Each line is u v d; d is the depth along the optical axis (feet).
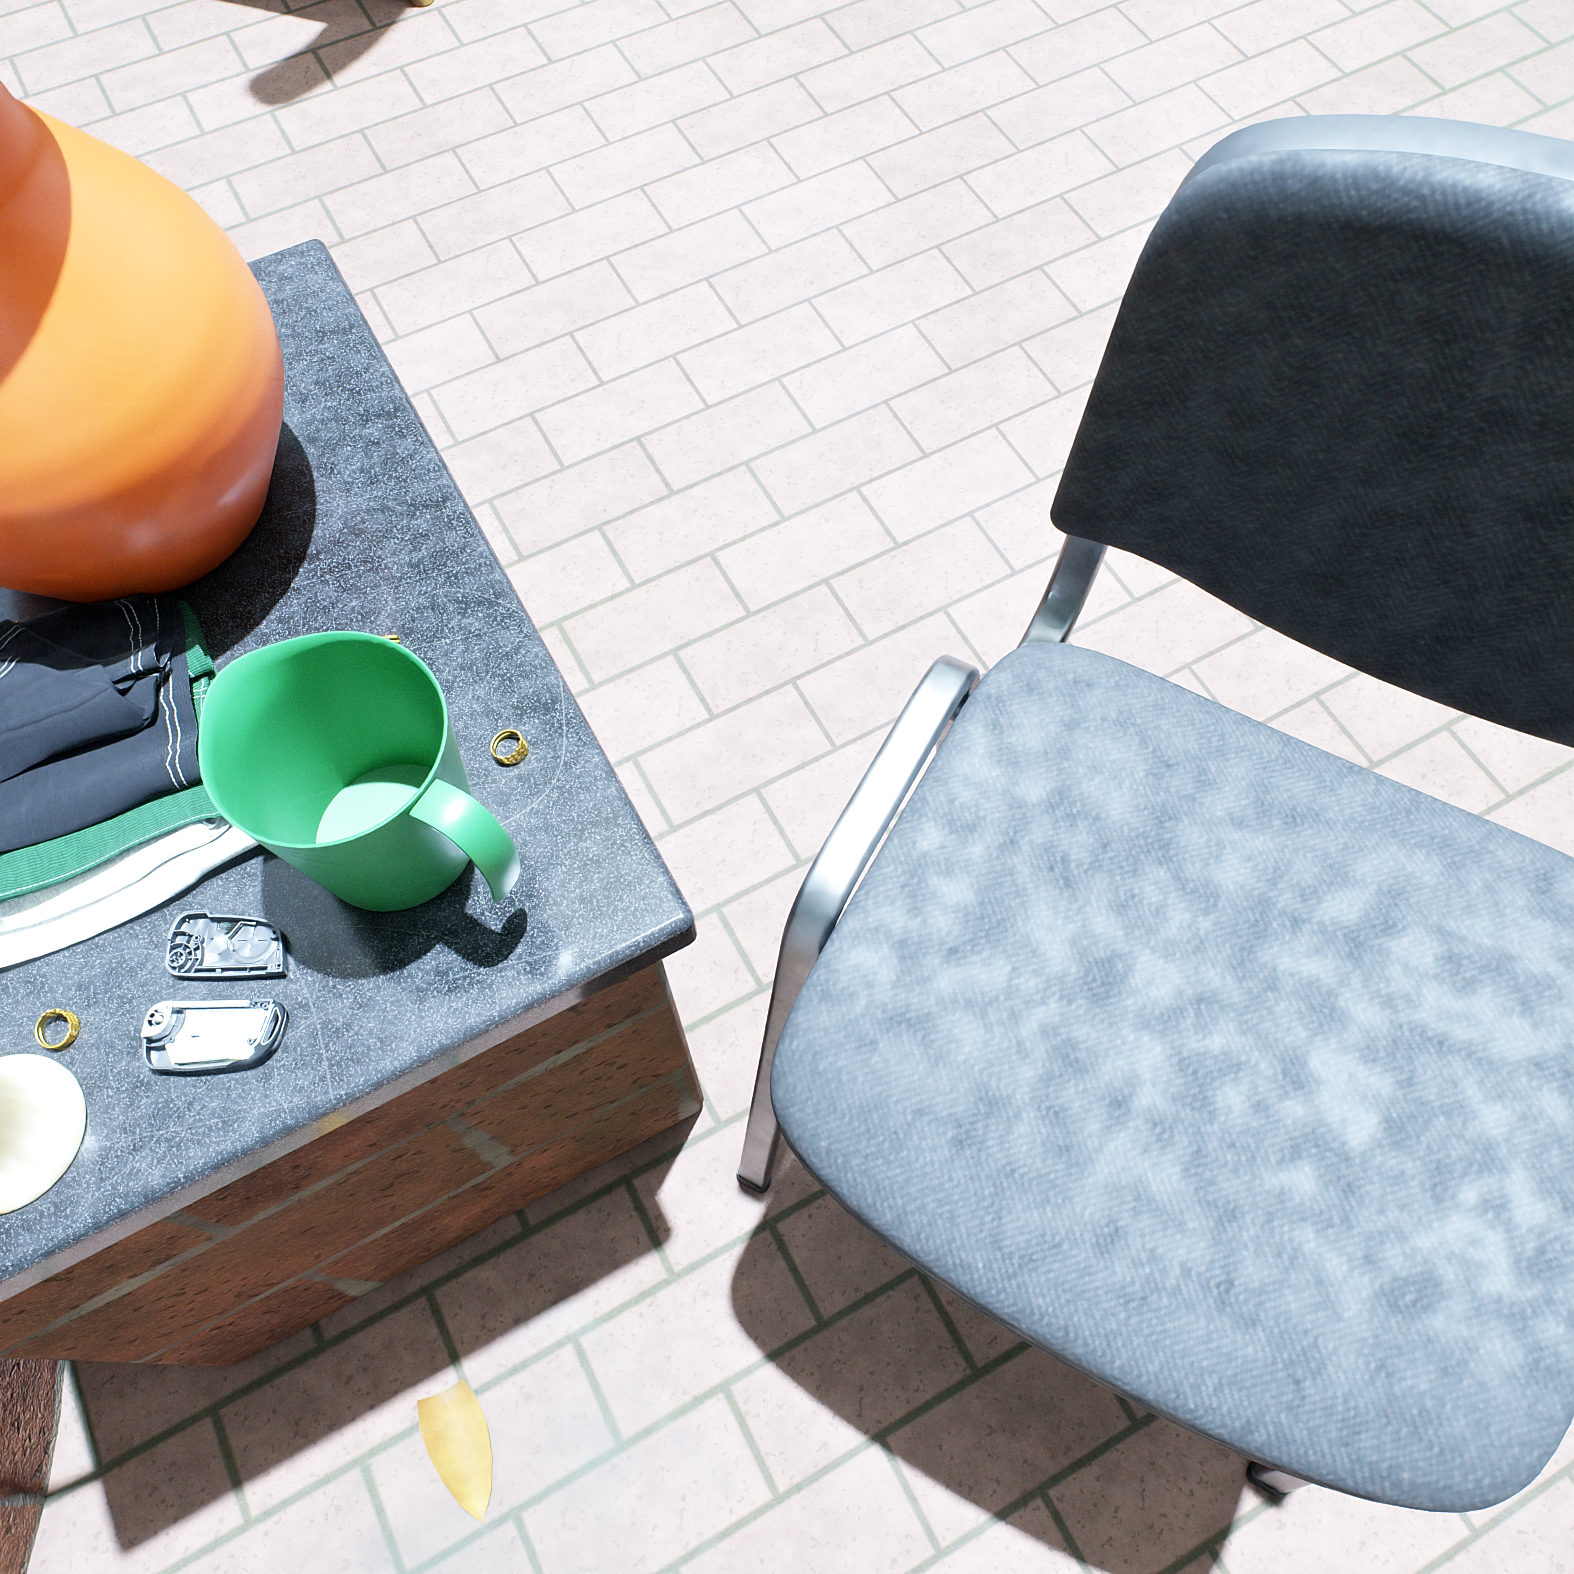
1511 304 2.066
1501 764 4.488
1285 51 6.150
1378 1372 2.273
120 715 2.366
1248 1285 2.355
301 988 2.270
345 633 2.108
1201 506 2.586
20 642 2.496
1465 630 2.540
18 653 2.481
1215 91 6.032
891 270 5.551
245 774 2.143
